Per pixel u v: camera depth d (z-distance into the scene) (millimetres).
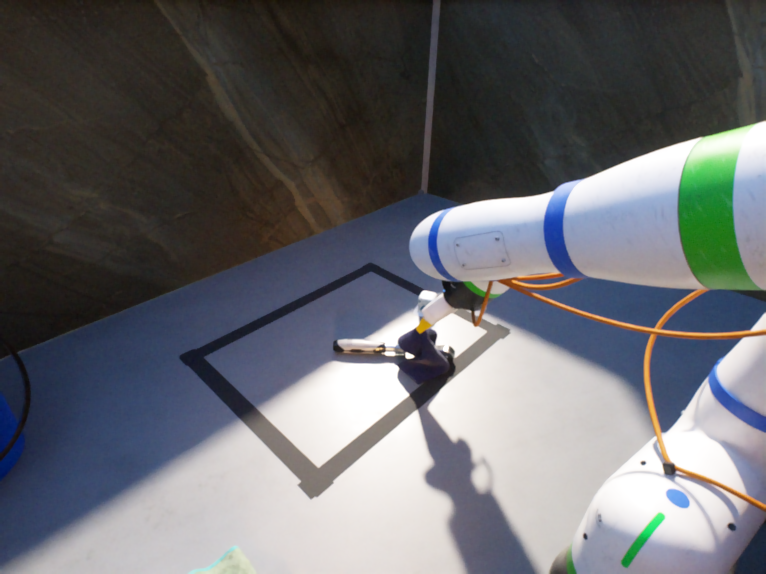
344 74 1403
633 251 359
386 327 1124
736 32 1047
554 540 671
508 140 1573
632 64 1221
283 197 1423
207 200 1240
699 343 1065
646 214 341
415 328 946
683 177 321
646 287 1280
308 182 1471
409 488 747
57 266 1035
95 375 980
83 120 958
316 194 1517
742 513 465
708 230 307
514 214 484
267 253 1466
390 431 848
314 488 747
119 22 935
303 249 1490
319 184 1509
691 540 430
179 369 996
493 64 1502
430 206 1809
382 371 988
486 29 1472
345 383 957
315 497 733
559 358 1022
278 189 1397
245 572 620
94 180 1020
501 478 762
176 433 845
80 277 1080
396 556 653
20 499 730
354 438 834
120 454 805
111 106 986
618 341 1073
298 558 651
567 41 1314
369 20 1389
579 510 712
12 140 886
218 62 1113
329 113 1421
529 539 673
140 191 1102
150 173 1102
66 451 810
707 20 1075
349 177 1596
